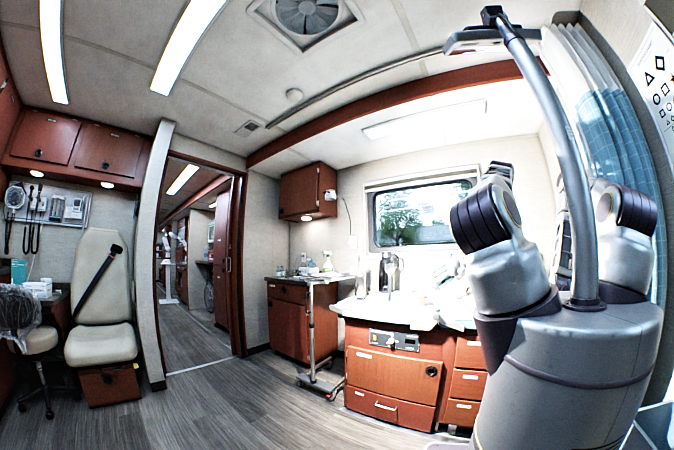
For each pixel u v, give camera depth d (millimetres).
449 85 876
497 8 249
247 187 2023
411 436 807
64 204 828
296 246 2417
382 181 1799
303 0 550
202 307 3471
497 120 1048
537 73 229
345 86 1088
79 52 327
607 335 107
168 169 2029
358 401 1074
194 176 2361
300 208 1977
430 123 1207
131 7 298
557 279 448
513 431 179
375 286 1811
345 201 2067
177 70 752
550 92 219
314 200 1880
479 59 729
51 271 723
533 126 985
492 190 301
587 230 197
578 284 208
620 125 238
